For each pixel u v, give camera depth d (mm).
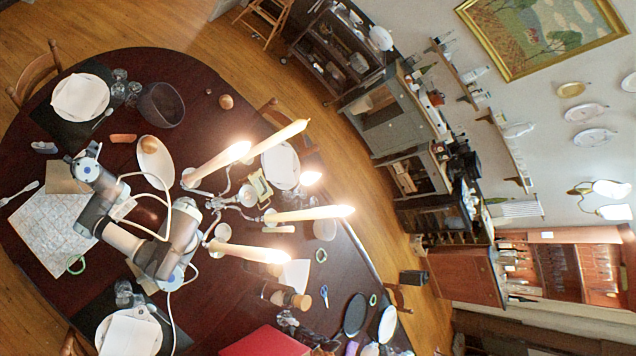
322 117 1808
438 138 809
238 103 979
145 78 1011
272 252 283
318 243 799
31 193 884
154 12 2128
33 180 897
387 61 1132
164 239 433
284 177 857
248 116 961
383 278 1322
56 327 1406
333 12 1122
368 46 1077
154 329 718
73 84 977
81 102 961
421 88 883
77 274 806
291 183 846
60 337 1386
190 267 804
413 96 905
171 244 423
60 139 936
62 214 859
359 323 656
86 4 2173
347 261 762
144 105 822
